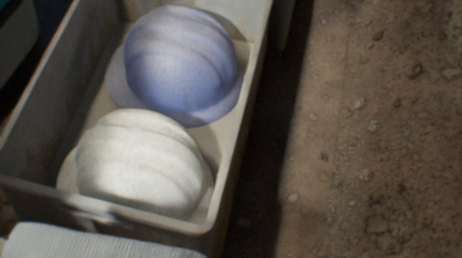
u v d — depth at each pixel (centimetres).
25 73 128.3
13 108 122.4
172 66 101.1
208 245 83.5
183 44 101.5
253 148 116.7
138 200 87.1
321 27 136.9
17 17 116.0
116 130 89.5
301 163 114.7
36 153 96.0
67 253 54.9
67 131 106.9
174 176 88.3
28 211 88.4
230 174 95.0
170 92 103.3
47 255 54.6
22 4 116.5
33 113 92.6
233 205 109.3
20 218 91.4
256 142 117.6
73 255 54.8
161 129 90.9
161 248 56.4
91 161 88.3
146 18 105.0
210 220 77.7
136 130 89.9
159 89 103.5
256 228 106.5
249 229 106.3
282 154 115.9
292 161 114.9
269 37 125.2
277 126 119.9
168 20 103.7
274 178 112.7
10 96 124.4
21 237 56.1
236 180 108.4
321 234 105.7
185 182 89.8
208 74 102.4
